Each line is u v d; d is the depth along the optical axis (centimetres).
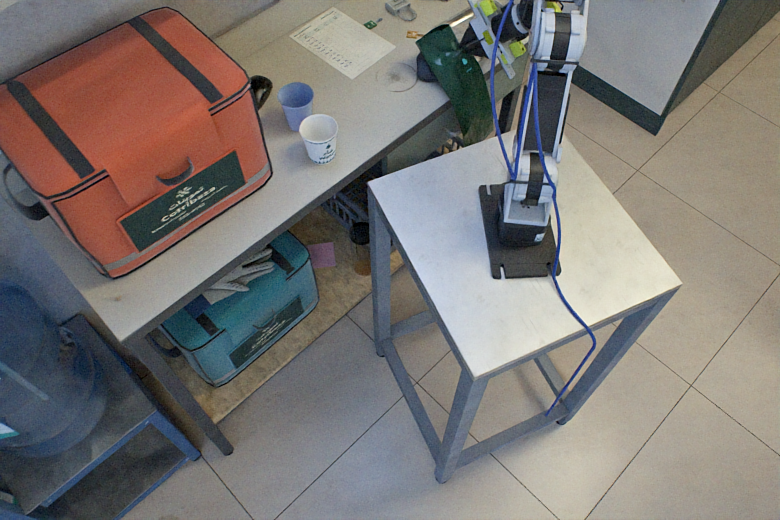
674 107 240.5
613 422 188.2
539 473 180.1
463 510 174.5
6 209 125.8
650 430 187.0
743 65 271.0
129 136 97.0
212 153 106.7
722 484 179.2
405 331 189.2
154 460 173.2
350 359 197.5
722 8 198.9
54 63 105.1
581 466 181.3
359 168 128.7
